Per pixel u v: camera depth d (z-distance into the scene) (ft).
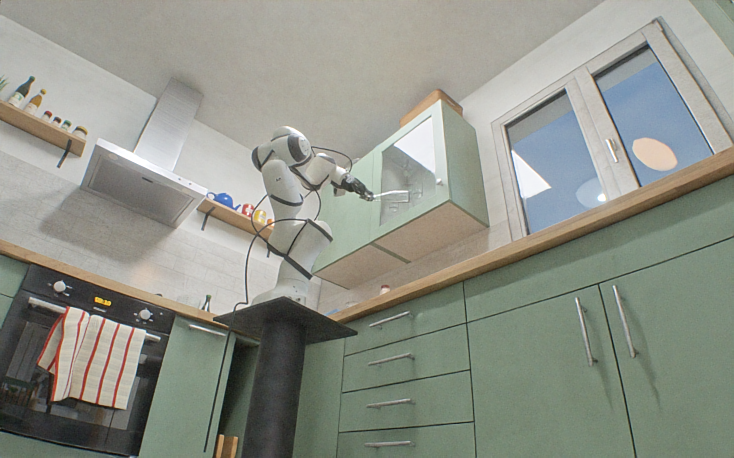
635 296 2.898
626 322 2.763
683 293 2.636
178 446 5.112
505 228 6.471
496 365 3.601
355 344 5.268
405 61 8.023
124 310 5.206
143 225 7.845
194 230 8.572
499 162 7.184
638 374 2.673
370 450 4.344
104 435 4.492
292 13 7.299
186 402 5.407
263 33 7.674
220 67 8.382
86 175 6.903
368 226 7.637
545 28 7.157
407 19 7.268
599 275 3.185
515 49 7.592
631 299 2.914
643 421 2.525
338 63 8.161
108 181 7.052
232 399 6.566
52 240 6.626
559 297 3.388
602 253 3.234
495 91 7.985
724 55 4.580
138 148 7.487
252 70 8.414
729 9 3.669
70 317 4.518
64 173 7.179
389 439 4.205
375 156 8.481
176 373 5.471
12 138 6.726
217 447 5.650
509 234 6.364
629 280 2.979
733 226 2.511
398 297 4.793
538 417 3.116
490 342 3.744
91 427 4.434
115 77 8.613
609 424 2.689
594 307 3.118
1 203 6.250
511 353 3.534
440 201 6.323
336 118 9.398
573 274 3.368
